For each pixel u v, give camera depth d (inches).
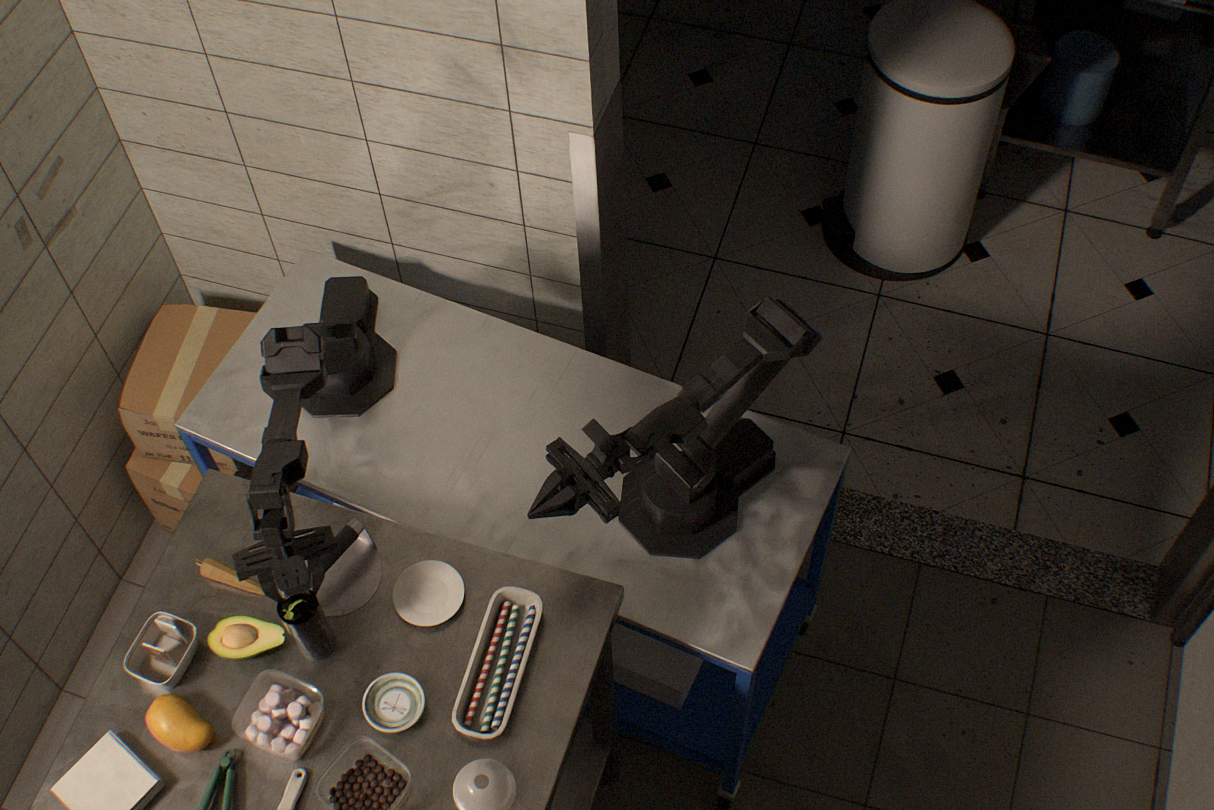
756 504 91.70
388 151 97.75
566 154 91.81
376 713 79.32
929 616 118.45
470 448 95.38
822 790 110.13
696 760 104.20
